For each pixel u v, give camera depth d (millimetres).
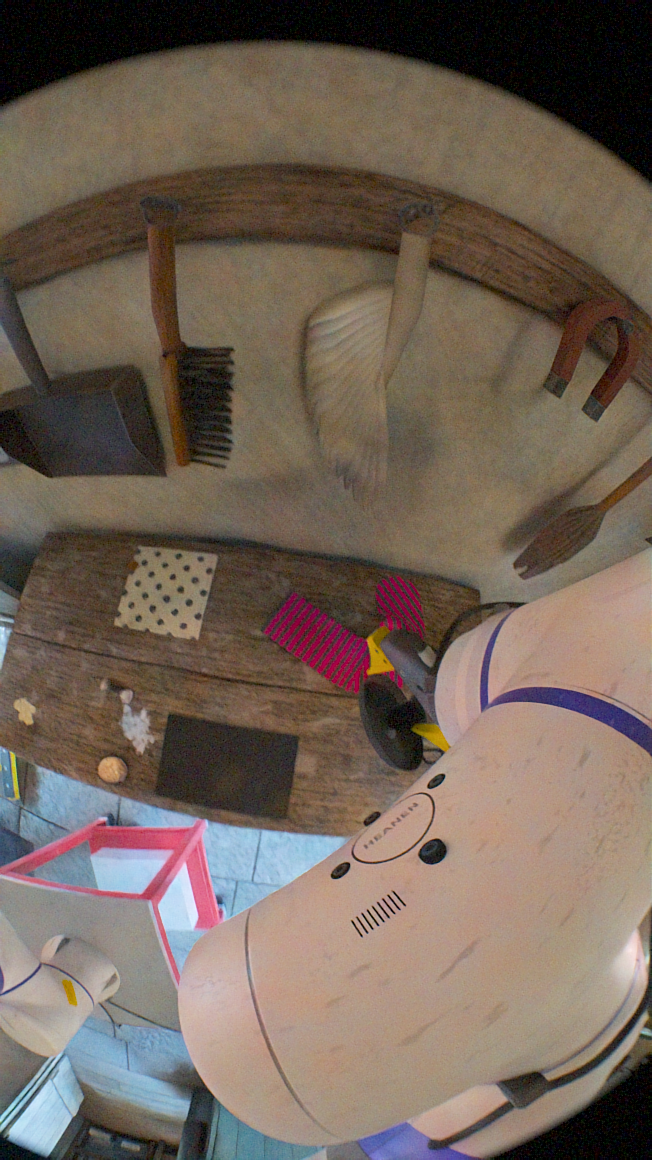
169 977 402
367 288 144
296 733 514
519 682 88
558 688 68
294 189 85
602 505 246
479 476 349
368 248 128
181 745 503
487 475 342
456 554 536
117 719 516
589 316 81
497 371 206
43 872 1041
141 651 553
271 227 119
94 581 593
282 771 492
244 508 528
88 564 605
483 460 321
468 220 75
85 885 1042
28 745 494
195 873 920
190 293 191
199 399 255
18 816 1123
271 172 71
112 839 946
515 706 78
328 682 539
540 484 319
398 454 355
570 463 265
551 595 118
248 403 321
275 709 526
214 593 585
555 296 98
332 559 648
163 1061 609
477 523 439
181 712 523
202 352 216
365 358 200
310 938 50
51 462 375
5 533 710
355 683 534
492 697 129
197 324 225
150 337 237
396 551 573
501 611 184
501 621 148
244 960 50
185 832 980
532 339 156
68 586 591
